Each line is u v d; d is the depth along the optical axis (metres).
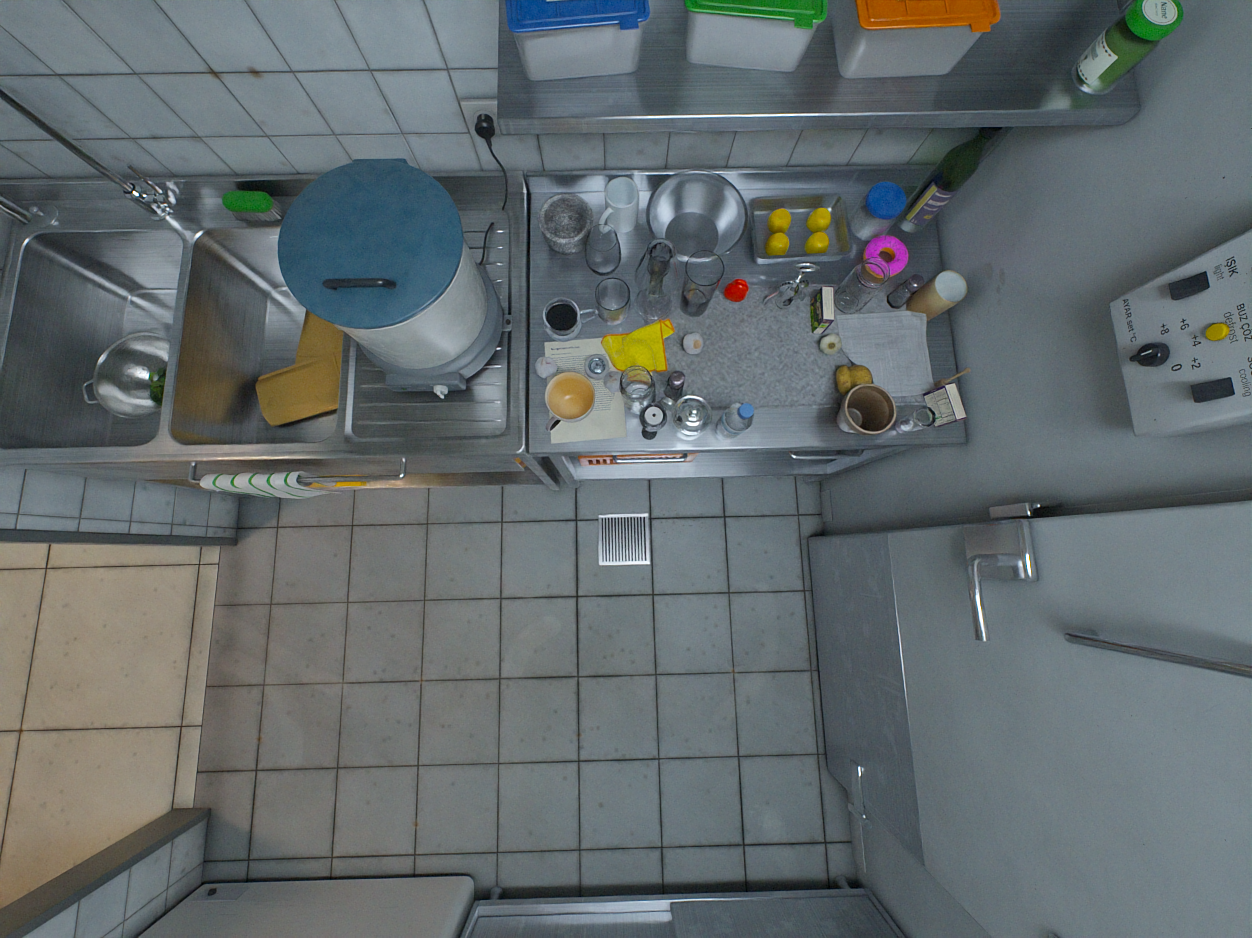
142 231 1.271
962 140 1.179
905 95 0.788
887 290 1.248
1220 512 0.637
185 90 1.008
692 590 1.989
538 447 1.182
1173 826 0.700
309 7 0.862
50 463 1.167
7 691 1.913
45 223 1.260
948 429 1.195
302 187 1.252
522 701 1.918
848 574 1.656
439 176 1.228
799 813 1.859
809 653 1.953
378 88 1.014
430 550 2.009
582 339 1.227
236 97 1.025
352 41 0.921
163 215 1.265
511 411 1.194
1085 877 0.834
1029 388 1.018
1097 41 0.751
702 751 1.893
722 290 1.246
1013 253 1.050
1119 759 0.773
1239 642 0.621
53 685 1.918
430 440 1.181
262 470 1.345
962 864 1.135
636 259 1.263
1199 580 0.662
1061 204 0.937
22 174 1.213
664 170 1.237
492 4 0.865
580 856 1.832
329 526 2.023
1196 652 0.667
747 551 2.015
